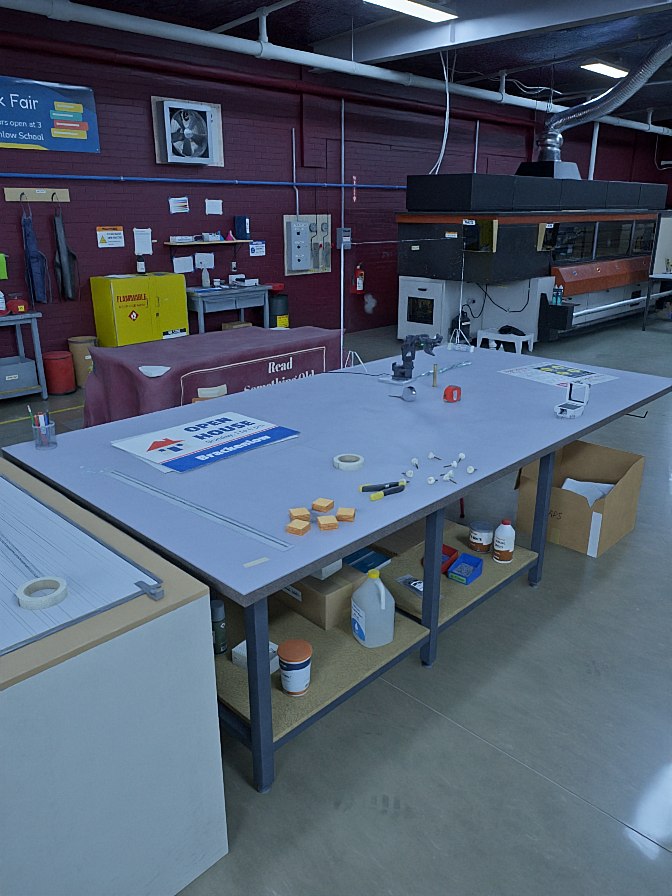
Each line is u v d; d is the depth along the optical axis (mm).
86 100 6709
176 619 1651
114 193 7142
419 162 10483
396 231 10470
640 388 3562
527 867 1957
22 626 1530
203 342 5558
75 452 2632
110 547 1887
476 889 1894
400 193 10335
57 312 7001
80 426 5884
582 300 9982
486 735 2446
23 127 6358
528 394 3447
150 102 7194
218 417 3042
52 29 6353
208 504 2172
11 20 6096
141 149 7242
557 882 1914
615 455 3986
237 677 2442
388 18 7519
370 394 3447
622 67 9936
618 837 2050
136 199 7331
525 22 6582
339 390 3522
